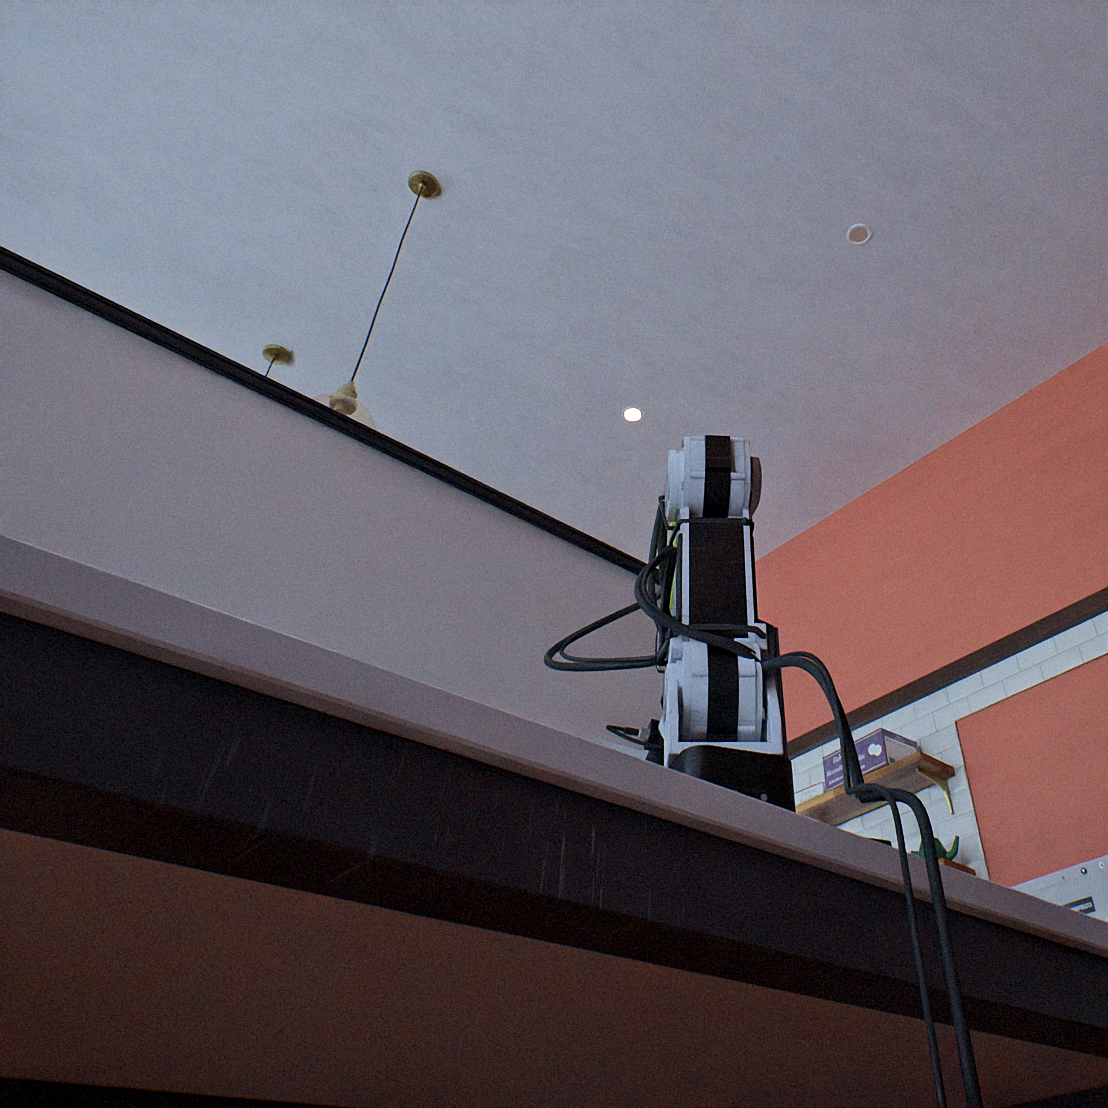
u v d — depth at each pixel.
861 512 4.186
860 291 3.416
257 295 3.299
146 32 2.642
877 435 3.965
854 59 2.797
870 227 3.222
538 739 0.432
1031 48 2.799
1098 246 3.325
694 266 3.301
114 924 0.541
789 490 4.192
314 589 1.285
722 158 3.008
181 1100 0.855
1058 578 3.290
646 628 1.703
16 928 0.538
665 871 0.455
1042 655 3.176
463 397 3.693
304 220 3.095
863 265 3.334
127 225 3.076
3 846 0.457
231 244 3.146
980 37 2.768
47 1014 0.662
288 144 2.902
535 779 0.432
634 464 4.019
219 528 1.237
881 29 2.736
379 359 3.534
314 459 1.399
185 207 3.039
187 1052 0.757
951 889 0.588
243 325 3.389
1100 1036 0.653
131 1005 0.657
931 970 0.550
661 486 4.130
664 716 0.677
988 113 2.942
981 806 3.076
